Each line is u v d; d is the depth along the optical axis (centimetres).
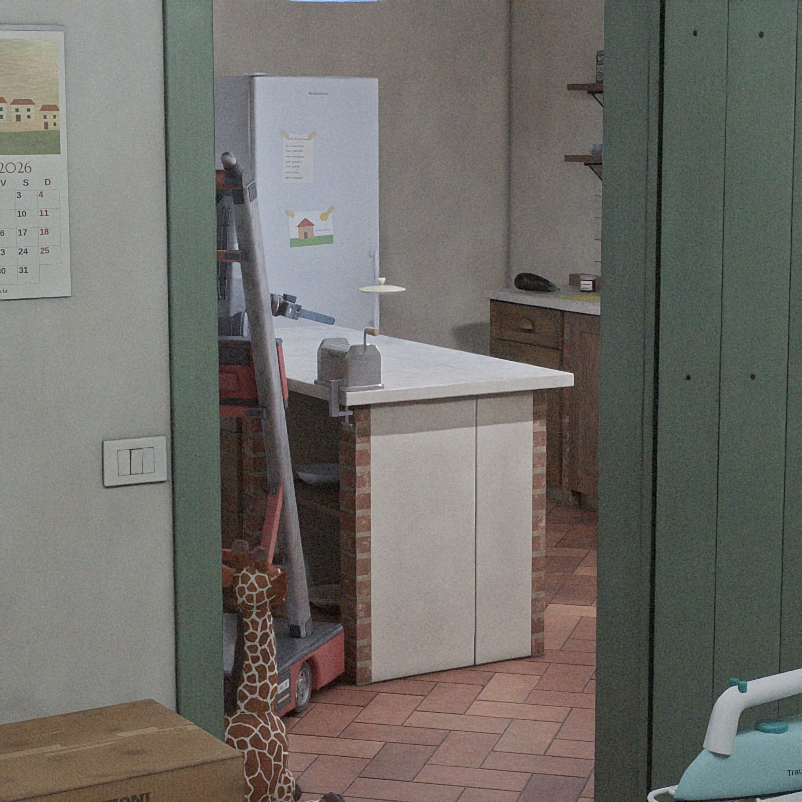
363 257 853.1
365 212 850.7
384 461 575.6
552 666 601.0
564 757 517.3
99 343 333.3
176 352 338.9
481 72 952.6
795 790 241.0
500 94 959.7
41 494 331.5
